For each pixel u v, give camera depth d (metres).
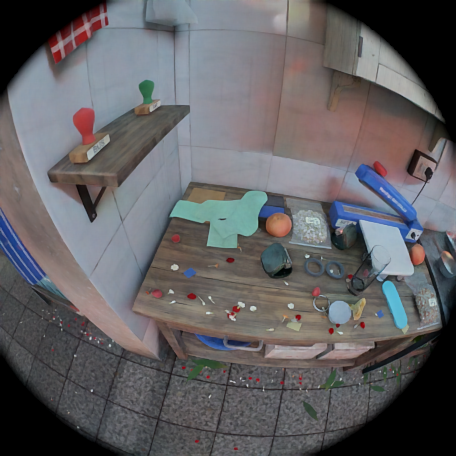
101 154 0.275
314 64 0.511
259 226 0.751
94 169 0.246
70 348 1.007
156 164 0.666
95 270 0.426
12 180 0.242
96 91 0.311
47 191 0.265
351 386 0.868
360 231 0.719
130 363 1.013
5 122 0.166
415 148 0.574
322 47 0.460
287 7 0.386
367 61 0.269
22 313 1.091
